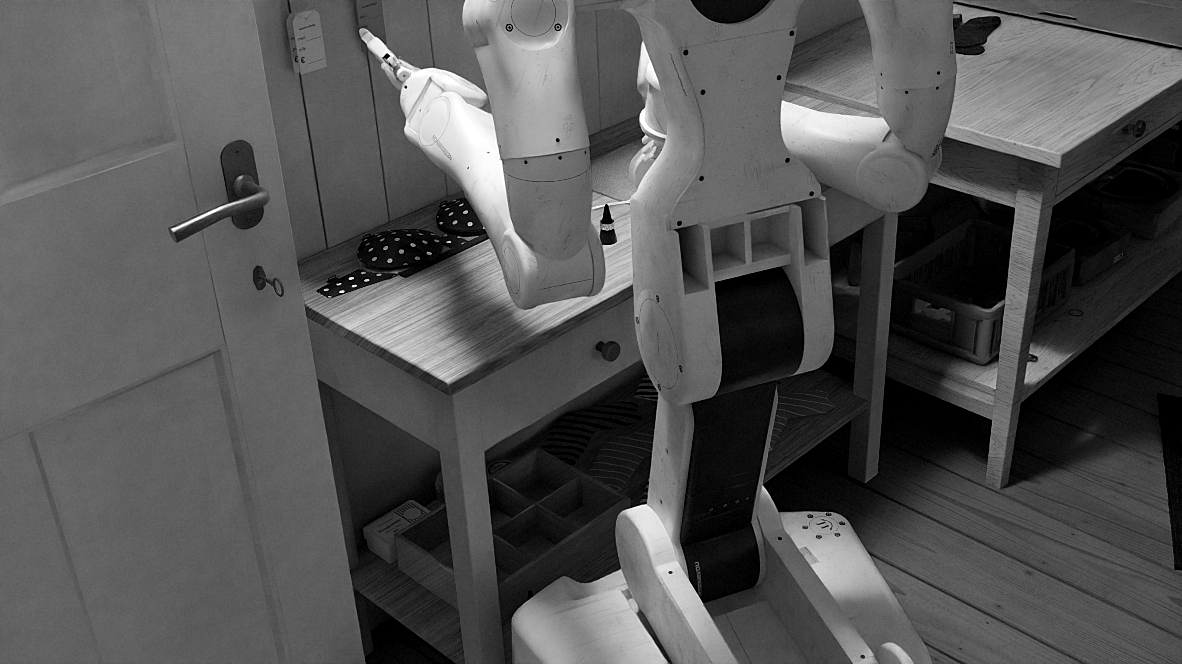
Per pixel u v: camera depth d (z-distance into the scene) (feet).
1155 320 10.670
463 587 6.442
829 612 5.766
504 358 5.879
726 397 5.444
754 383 5.299
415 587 7.331
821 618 5.744
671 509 5.904
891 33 5.042
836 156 5.411
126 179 4.844
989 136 7.706
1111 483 8.907
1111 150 8.354
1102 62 8.628
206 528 5.657
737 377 5.191
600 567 7.407
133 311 5.047
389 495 7.800
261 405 5.615
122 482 5.291
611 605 6.283
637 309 5.411
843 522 6.729
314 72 6.398
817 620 5.786
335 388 6.635
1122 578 8.111
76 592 5.310
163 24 4.739
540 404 6.286
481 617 6.487
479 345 5.926
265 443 5.699
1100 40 8.988
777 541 6.083
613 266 6.511
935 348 9.212
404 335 6.029
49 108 4.575
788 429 8.462
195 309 5.233
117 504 5.309
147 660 5.680
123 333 5.050
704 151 4.871
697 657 5.682
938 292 9.013
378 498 7.742
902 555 8.378
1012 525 8.581
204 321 5.280
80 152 4.728
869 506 8.809
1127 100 8.054
